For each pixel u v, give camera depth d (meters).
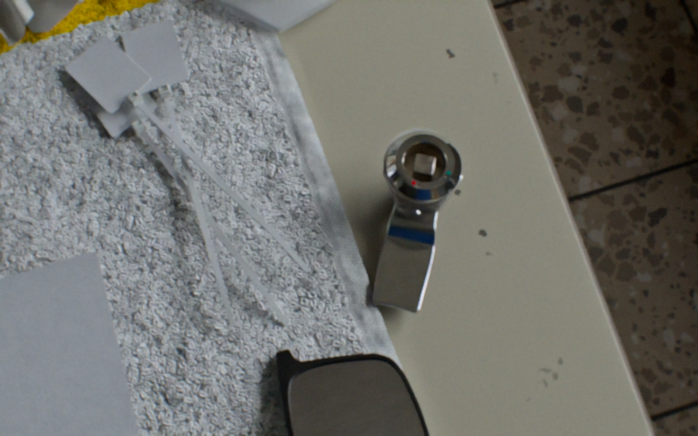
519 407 0.372
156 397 0.368
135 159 0.398
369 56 0.417
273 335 0.376
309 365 0.367
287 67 0.410
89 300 0.379
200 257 0.385
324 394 0.363
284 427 0.365
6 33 0.408
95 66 0.406
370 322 0.377
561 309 0.384
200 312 0.378
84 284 0.381
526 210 0.396
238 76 0.409
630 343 1.136
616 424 0.370
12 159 0.397
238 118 0.403
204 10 0.419
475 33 0.421
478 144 0.405
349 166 0.402
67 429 0.364
